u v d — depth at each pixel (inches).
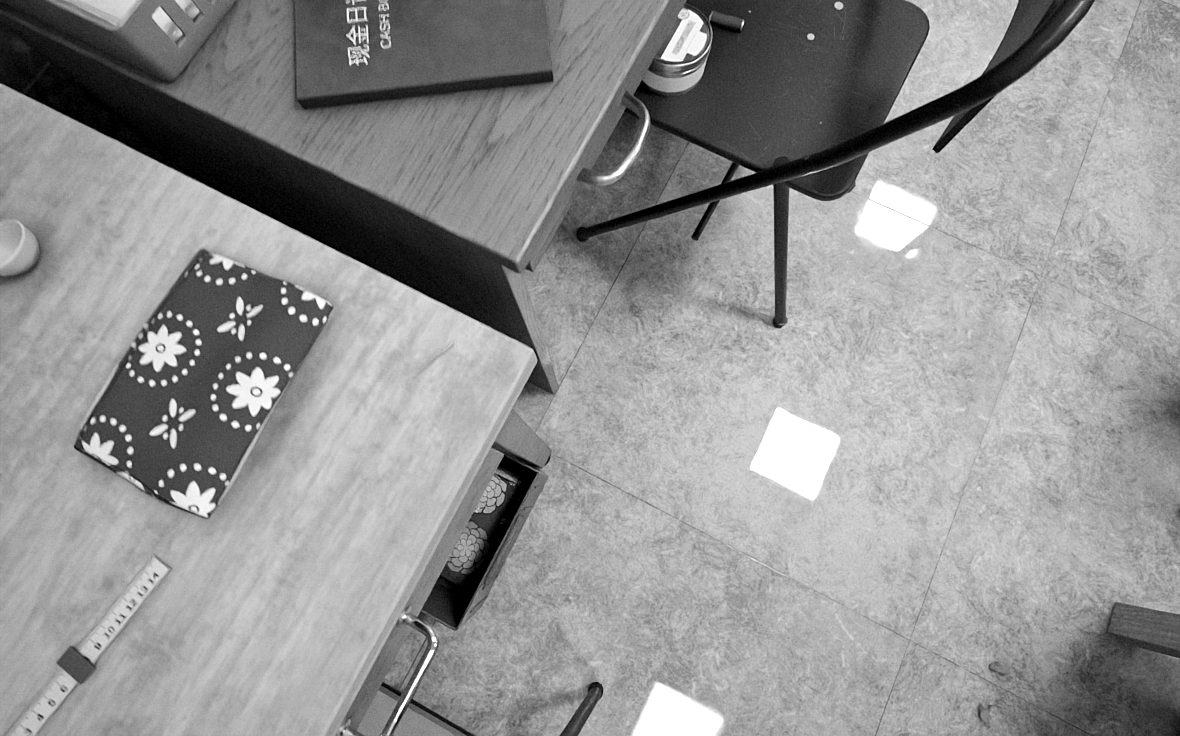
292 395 16.33
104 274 17.11
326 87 19.13
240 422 15.14
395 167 19.16
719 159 52.00
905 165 51.87
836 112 32.74
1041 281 49.51
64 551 15.44
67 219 17.49
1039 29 19.52
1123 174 51.67
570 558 44.71
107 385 16.09
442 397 16.32
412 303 16.91
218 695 14.70
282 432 16.11
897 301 49.13
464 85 19.43
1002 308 49.00
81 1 20.27
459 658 43.21
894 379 47.70
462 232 18.67
